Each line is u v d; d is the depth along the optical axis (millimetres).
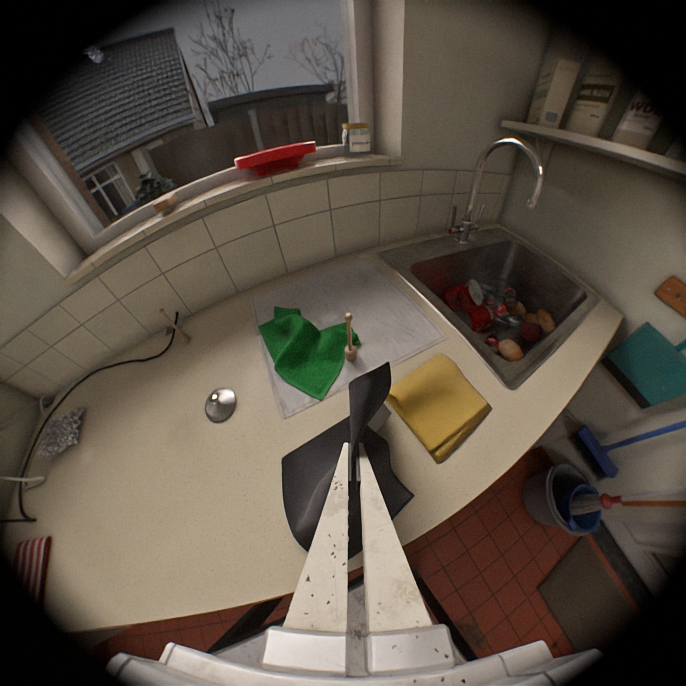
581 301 491
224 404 350
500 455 270
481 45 223
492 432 293
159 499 254
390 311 457
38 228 197
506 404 316
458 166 505
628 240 328
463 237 606
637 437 388
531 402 310
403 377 366
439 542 797
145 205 369
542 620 444
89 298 323
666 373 289
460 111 361
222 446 313
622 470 474
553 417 287
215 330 471
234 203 384
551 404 301
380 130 433
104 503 234
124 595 150
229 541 226
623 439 472
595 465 553
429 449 286
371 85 343
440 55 240
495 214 718
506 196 656
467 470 266
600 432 572
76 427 311
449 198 586
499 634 459
